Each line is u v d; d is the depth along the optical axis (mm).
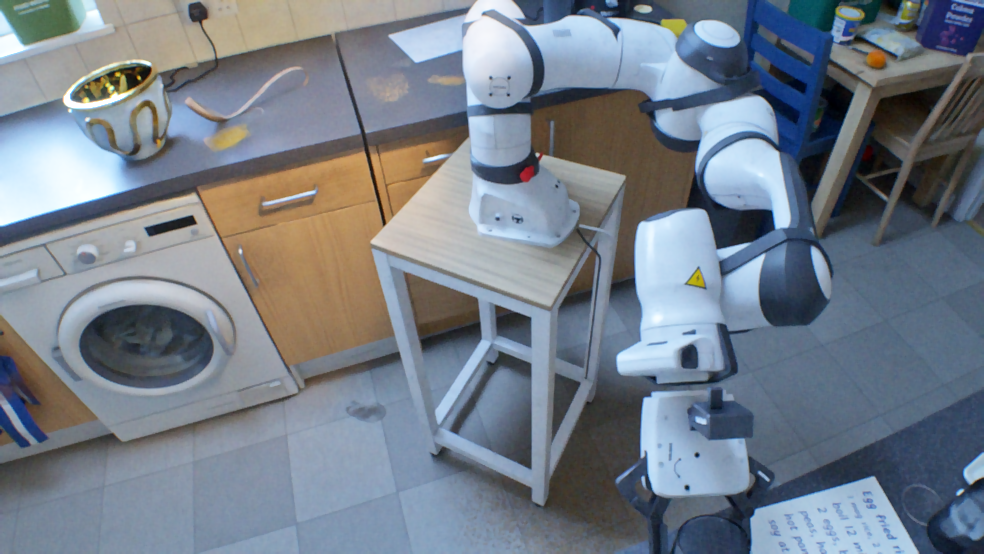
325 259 1572
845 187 2285
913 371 1863
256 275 1533
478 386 1915
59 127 1449
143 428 1785
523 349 1840
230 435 1826
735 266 621
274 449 1787
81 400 1614
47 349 1452
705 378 574
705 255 592
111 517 1639
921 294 2091
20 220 1182
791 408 1801
